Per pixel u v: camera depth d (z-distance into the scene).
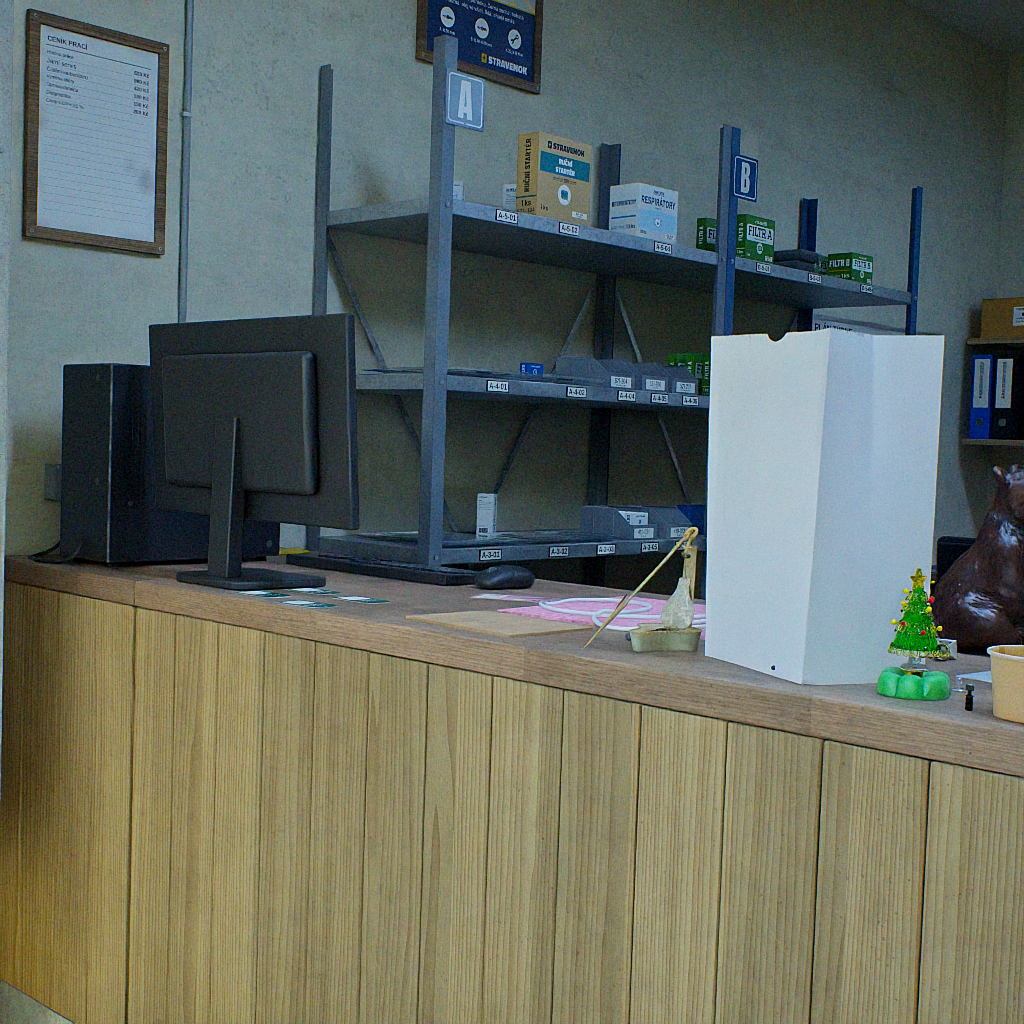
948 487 5.411
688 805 1.545
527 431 3.697
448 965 1.810
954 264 5.340
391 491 3.369
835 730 1.417
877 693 1.463
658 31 3.989
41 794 2.535
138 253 2.843
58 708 2.490
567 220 3.178
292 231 3.115
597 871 1.636
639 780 1.592
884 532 1.526
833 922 1.422
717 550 1.663
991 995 1.308
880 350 1.533
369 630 1.908
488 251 3.456
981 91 5.415
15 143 2.643
